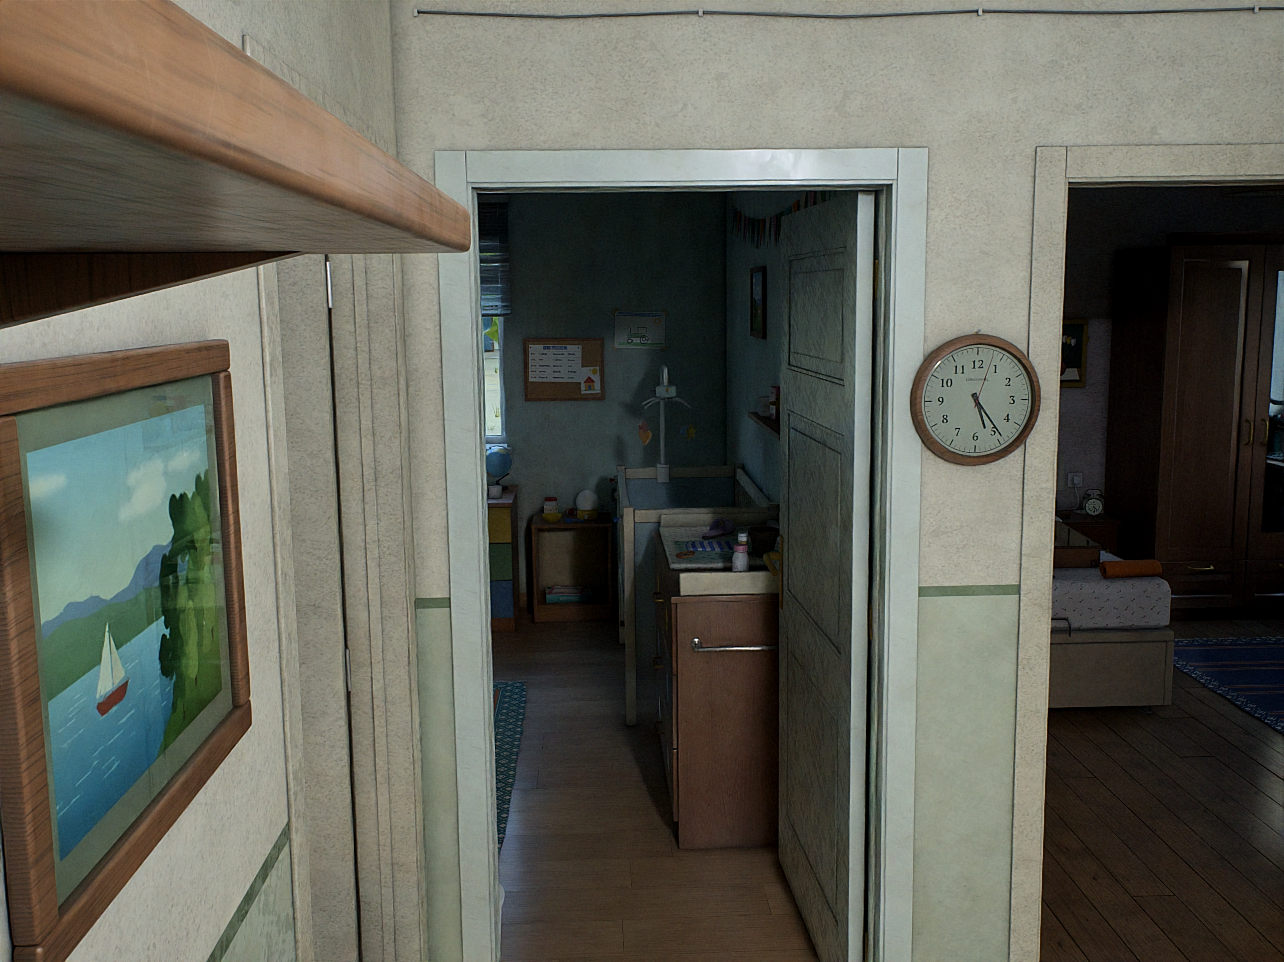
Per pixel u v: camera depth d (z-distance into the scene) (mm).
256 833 1384
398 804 2545
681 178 2525
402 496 2459
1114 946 3352
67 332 909
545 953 3340
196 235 359
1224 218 6923
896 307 2587
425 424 2581
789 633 3580
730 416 6742
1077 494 7090
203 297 1228
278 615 1486
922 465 2648
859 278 2707
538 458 6930
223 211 261
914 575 2676
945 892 2798
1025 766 2754
